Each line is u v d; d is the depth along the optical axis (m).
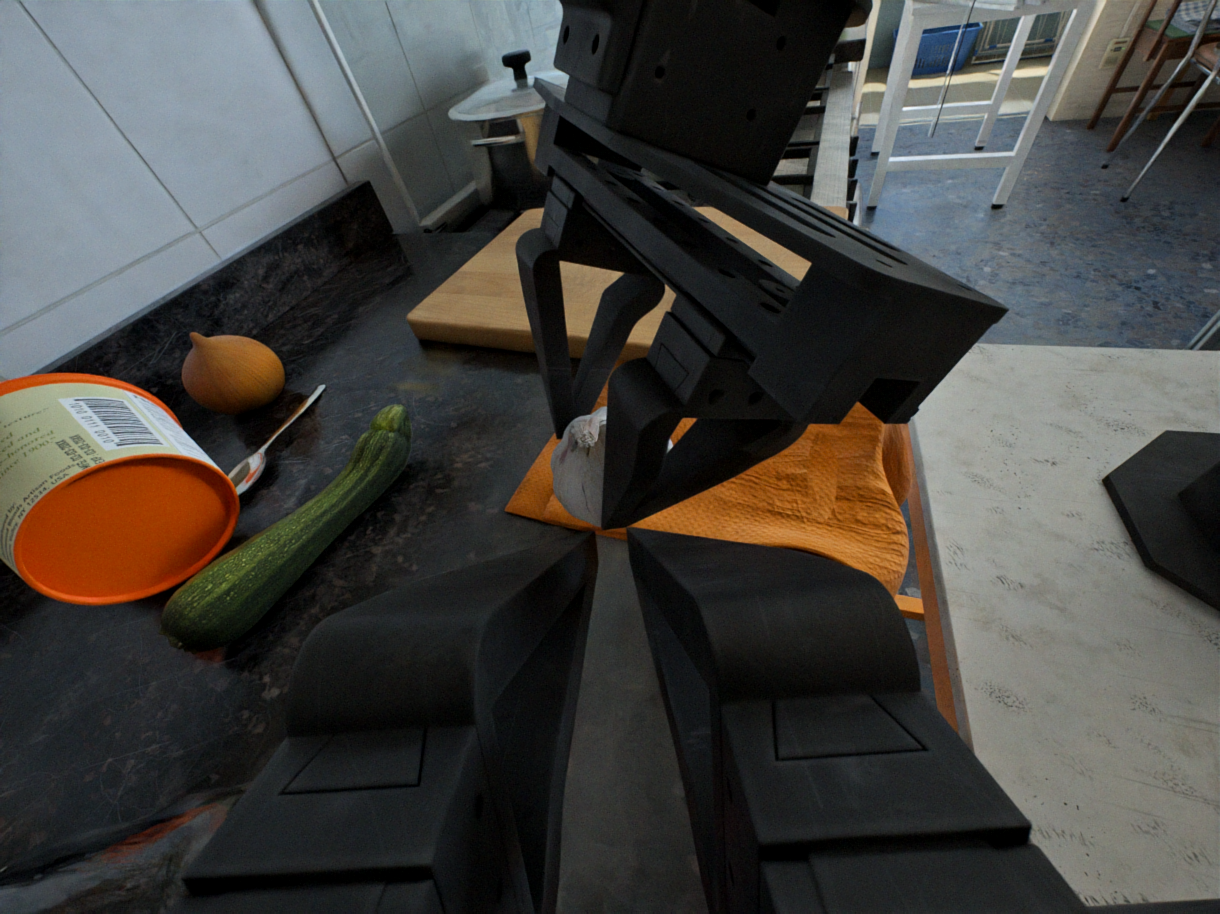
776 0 0.088
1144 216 1.975
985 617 0.344
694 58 0.088
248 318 0.497
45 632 0.282
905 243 2.129
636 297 0.174
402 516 0.299
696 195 0.077
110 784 0.217
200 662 0.252
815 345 0.073
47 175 0.365
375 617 0.052
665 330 0.104
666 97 0.091
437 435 0.347
